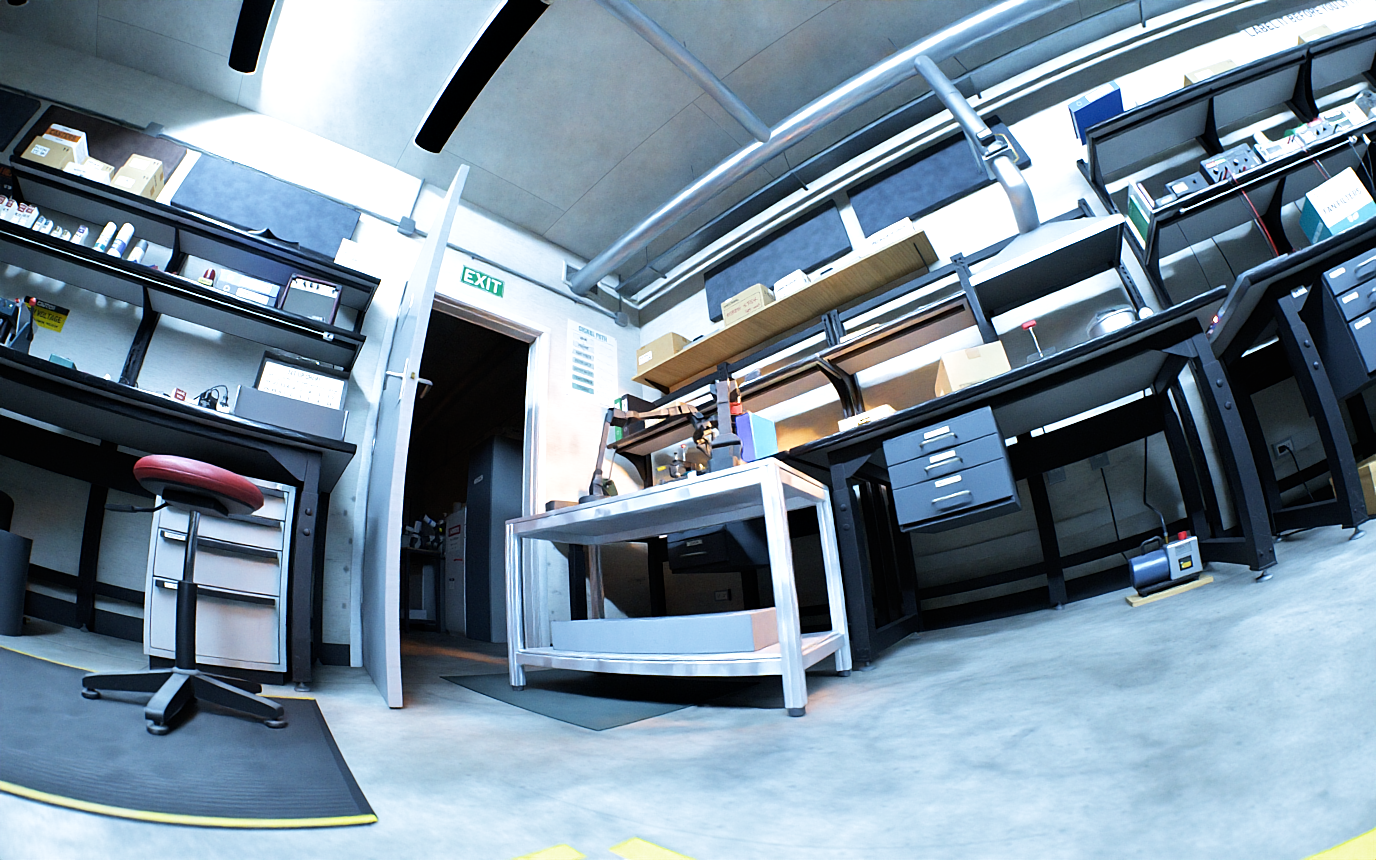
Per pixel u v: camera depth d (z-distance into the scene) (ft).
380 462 5.254
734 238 10.920
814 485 4.557
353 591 5.624
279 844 0.829
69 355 2.840
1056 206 5.811
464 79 6.428
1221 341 3.067
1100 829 0.695
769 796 1.698
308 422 4.081
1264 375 2.887
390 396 5.537
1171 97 3.221
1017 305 5.788
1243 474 2.107
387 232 7.702
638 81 7.287
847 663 4.177
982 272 5.223
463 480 19.130
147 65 3.426
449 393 15.949
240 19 3.743
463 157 8.283
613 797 1.807
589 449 10.088
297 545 3.634
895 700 2.931
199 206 4.632
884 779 1.637
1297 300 1.755
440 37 5.710
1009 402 3.914
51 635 1.601
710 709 3.607
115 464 3.111
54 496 2.420
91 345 3.159
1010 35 5.749
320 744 1.935
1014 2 4.415
